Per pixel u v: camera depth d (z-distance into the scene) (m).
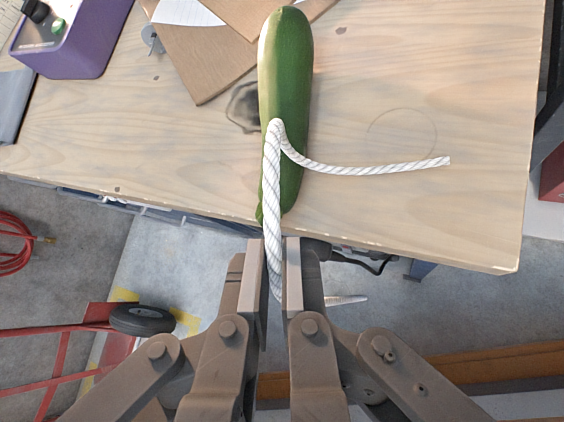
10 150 0.471
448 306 0.970
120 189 0.353
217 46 0.336
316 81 0.288
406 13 0.270
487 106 0.226
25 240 1.145
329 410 0.061
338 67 0.283
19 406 1.210
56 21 0.387
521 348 0.715
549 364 0.680
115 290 1.507
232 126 0.313
